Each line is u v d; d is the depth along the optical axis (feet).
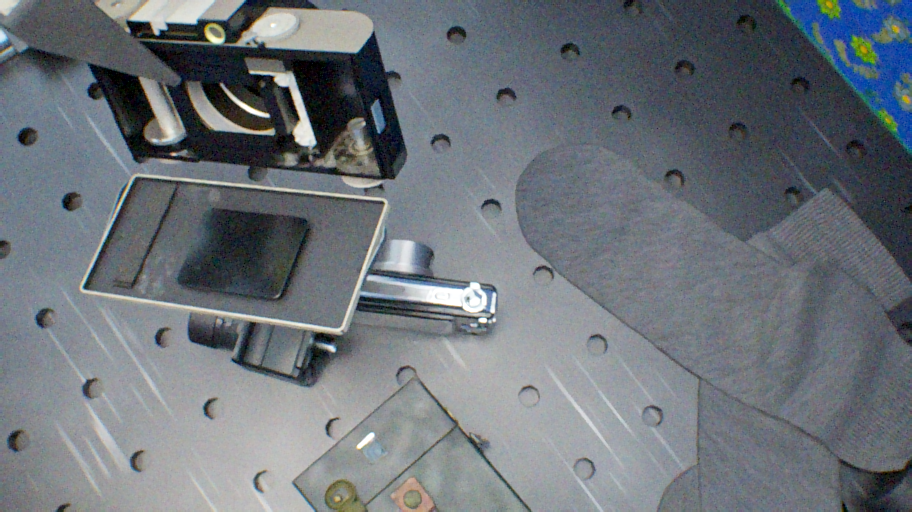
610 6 2.306
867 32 2.091
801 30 2.292
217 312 1.351
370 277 1.982
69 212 2.205
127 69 1.310
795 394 2.082
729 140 2.236
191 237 1.440
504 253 2.182
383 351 2.137
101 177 2.222
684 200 2.193
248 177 2.221
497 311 2.155
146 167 2.227
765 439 2.074
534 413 2.108
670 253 2.166
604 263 2.167
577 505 2.068
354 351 2.137
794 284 2.037
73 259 2.182
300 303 1.337
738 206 2.203
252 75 1.316
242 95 1.460
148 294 1.413
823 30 2.220
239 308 1.359
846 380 2.076
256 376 2.127
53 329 2.150
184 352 2.138
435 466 1.728
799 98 2.256
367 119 1.280
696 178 2.217
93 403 2.116
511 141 2.237
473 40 2.289
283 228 1.380
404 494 1.706
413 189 2.214
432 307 1.972
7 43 2.234
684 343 2.123
